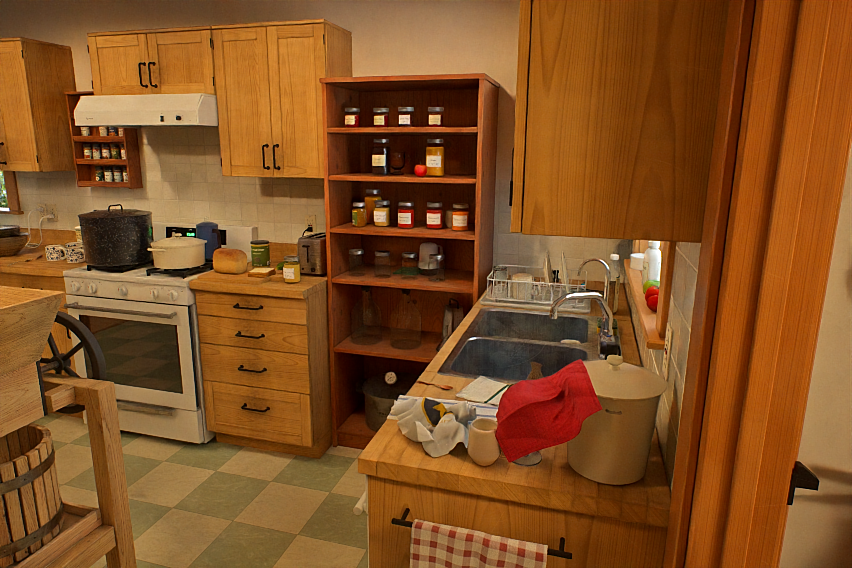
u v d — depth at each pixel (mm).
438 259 2697
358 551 2221
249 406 2850
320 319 2776
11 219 3811
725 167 802
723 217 816
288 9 2970
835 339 1047
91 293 2911
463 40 2757
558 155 963
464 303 3032
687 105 893
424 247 2830
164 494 2575
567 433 1080
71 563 1598
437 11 2762
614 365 1113
